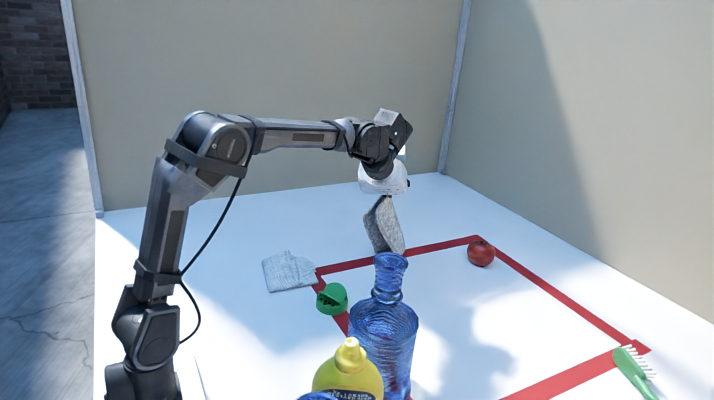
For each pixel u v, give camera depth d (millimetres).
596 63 1148
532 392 762
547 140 1307
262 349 804
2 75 4779
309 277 1012
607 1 1104
